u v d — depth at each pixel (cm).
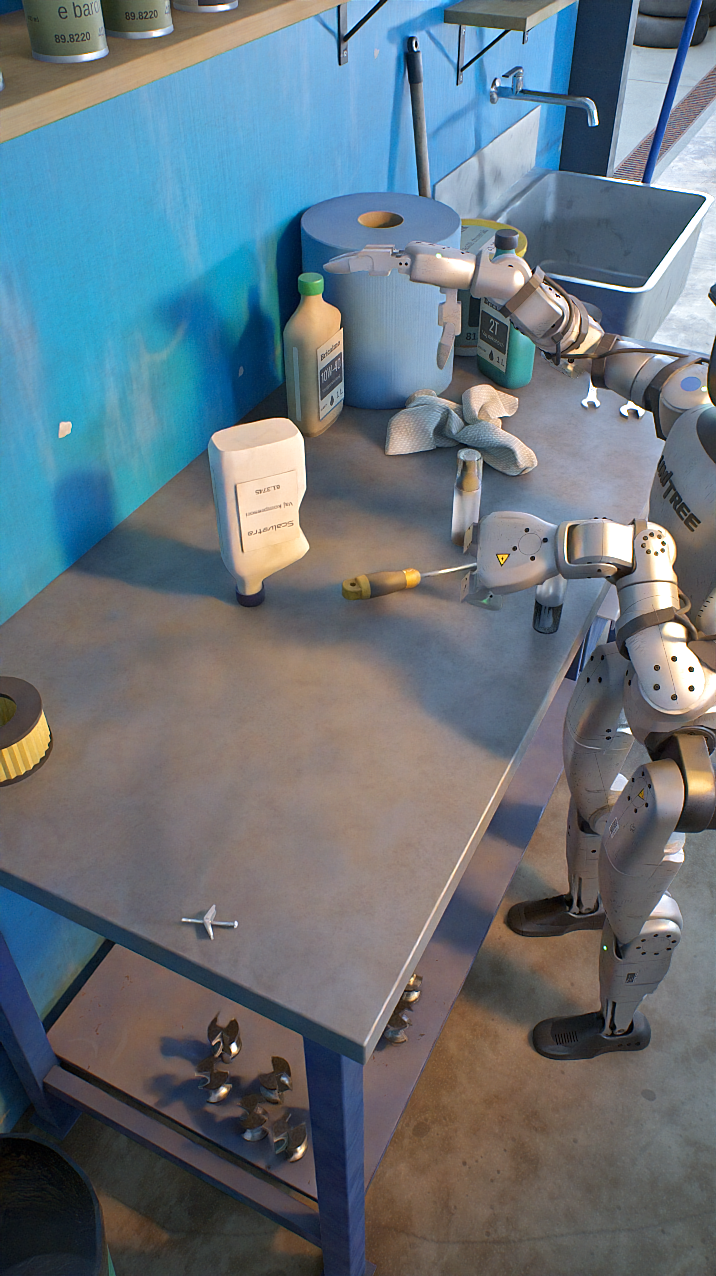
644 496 147.2
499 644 123.8
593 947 191.1
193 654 122.6
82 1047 157.9
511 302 118.2
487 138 222.8
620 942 157.2
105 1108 152.6
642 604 100.8
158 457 146.6
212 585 132.3
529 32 226.2
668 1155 163.7
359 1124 114.5
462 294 171.8
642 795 132.3
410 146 189.8
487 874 181.2
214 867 99.9
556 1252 153.5
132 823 103.9
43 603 129.7
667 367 123.4
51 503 128.5
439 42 187.7
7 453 118.8
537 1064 174.6
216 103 134.2
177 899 97.2
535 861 205.5
